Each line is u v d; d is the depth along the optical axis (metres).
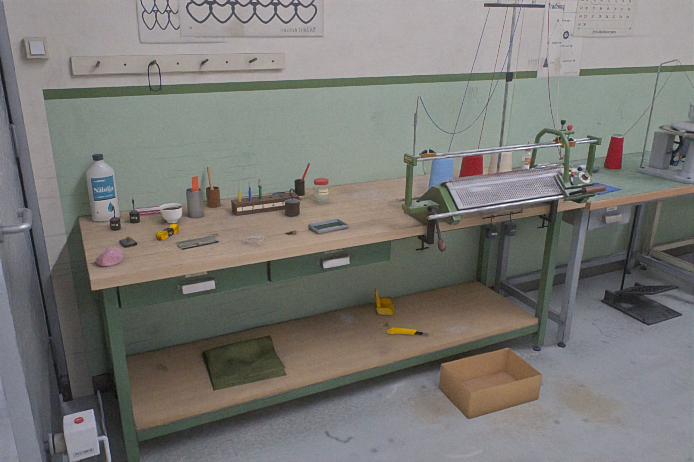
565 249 3.393
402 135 2.671
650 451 2.135
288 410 2.329
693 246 3.919
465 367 2.495
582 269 3.497
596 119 3.173
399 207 2.308
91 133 2.101
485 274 3.063
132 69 2.076
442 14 2.566
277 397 2.189
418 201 2.038
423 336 2.542
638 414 2.333
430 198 2.067
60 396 2.386
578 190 2.115
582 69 3.017
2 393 2.400
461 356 2.711
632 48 3.125
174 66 2.134
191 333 2.521
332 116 2.490
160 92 2.159
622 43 3.082
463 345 2.535
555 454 2.115
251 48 2.253
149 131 2.185
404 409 2.344
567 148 2.129
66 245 2.185
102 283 1.679
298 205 2.184
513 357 2.531
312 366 2.317
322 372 2.279
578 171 2.220
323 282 2.735
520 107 2.918
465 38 2.655
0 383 2.472
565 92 3.016
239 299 2.571
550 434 2.215
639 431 2.237
